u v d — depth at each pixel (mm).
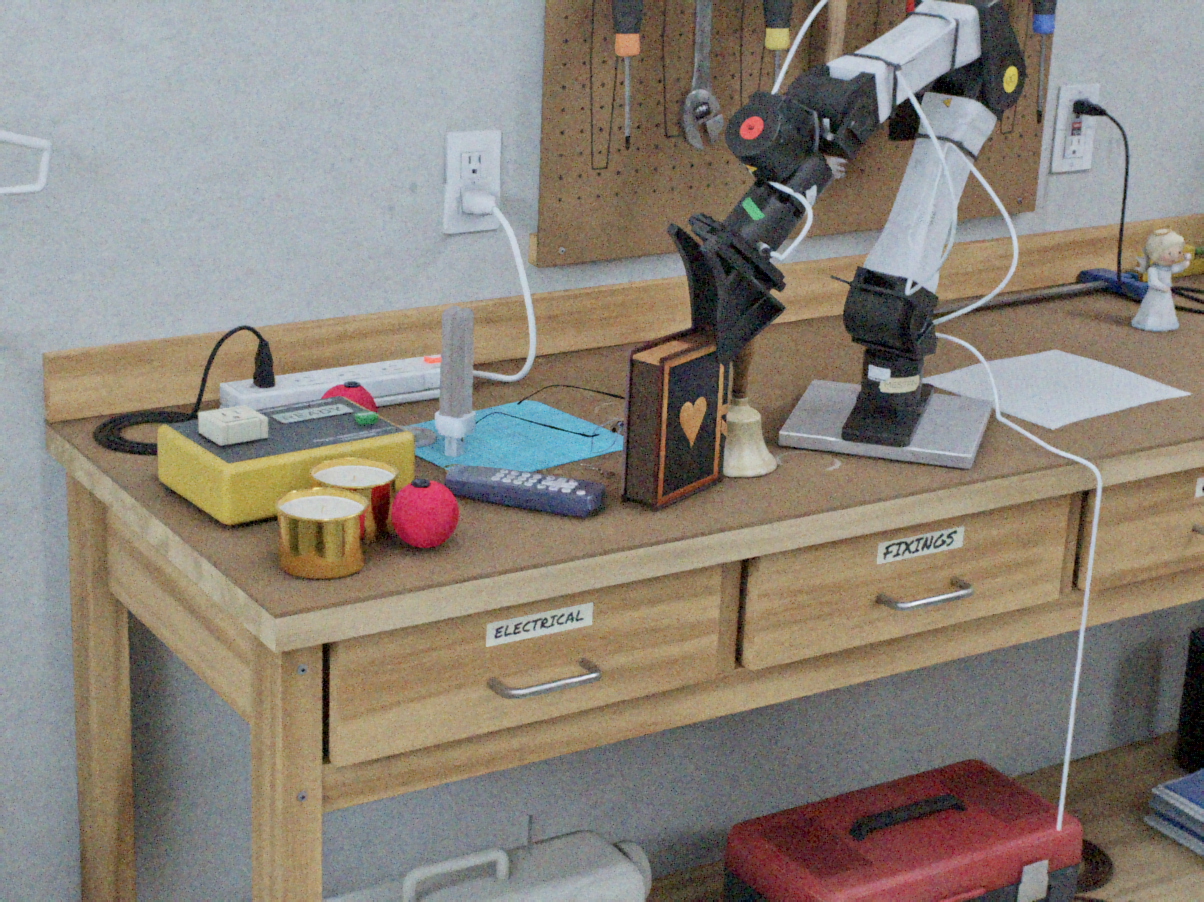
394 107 2433
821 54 2690
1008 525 2320
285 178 2389
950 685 3170
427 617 1942
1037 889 2729
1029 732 3289
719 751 2970
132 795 2408
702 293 2178
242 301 2405
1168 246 2767
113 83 2257
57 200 2262
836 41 2658
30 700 2411
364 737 1966
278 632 1866
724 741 2970
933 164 2307
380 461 2054
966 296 2913
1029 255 2951
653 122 2590
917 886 2621
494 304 2531
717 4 2589
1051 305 2896
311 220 2420
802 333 2722
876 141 2774
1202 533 2465
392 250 2484
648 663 2115
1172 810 3094
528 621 2024
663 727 2172
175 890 2581
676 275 2702
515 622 2017
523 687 2007
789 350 2651
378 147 2437
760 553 2125
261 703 1960
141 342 2325
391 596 1917
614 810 2903
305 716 1942
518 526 2071
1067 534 2397
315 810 1976
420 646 1970
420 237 2498
